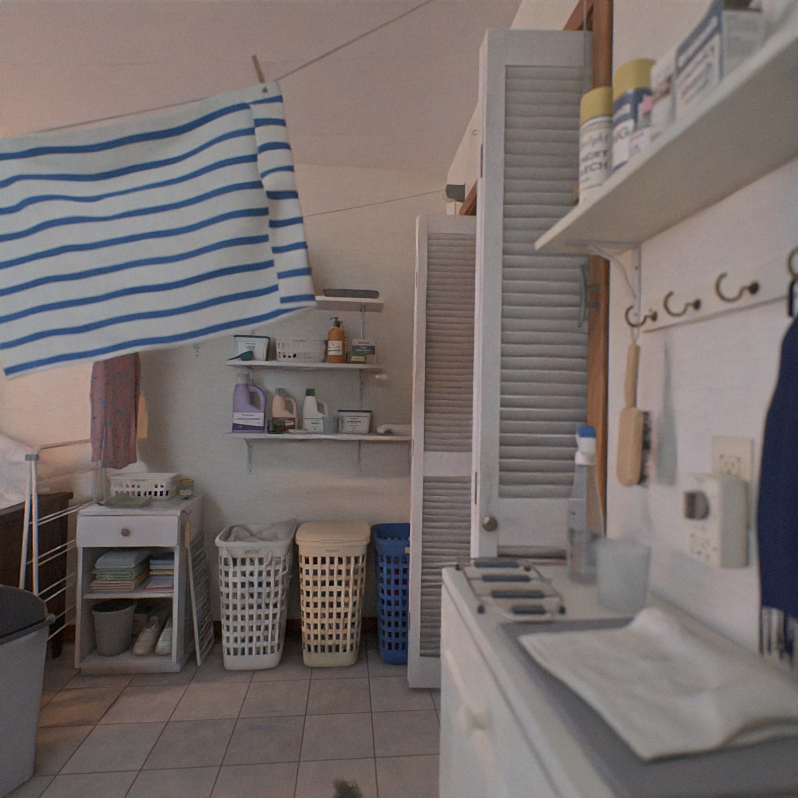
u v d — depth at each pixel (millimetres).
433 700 2045
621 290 945
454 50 1769
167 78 1954
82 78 1964
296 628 2582
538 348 1074
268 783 1579
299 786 1569
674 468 781
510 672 553
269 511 2587
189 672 2216
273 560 2238
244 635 2233
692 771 390
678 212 741
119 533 2128
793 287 524
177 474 2456
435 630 2108
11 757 1515
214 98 972
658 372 827
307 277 972
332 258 2639
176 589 2170
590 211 744
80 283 962
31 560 1986
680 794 366
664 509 804
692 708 451
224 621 2231
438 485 2125
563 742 439
